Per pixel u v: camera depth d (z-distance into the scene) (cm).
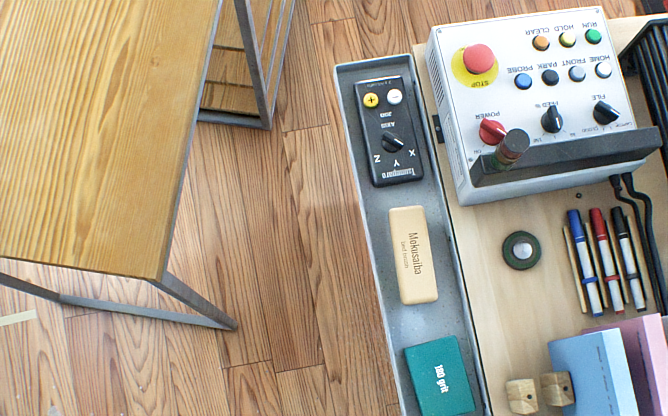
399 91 101.0
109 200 104.3
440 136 100.9
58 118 105.7
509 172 86.6
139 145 105.8
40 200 103.7
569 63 94.9
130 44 108.0
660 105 96.2
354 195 207.6
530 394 89.6
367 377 200.4
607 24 106.7
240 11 140.2
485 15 218.2
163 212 104.5
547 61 94.7
